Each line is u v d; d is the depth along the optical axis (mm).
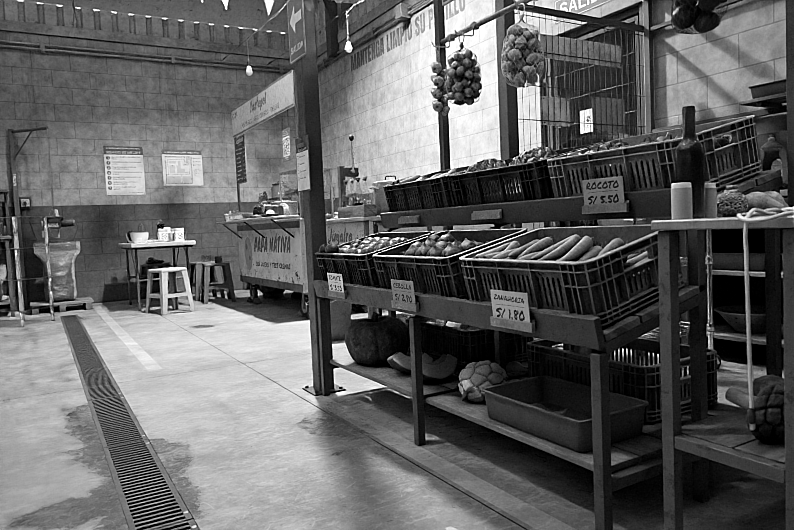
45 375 3611
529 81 2585
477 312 1809
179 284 8099
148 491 1898
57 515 1757
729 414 1514
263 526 1635
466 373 2092
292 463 2068
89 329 5391
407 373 2511
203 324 5377
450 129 6108
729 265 3179
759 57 3503
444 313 1966
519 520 1603
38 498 1880
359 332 2684
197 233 8199
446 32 6056
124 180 7729
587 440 1597
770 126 3476
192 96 8123
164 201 7979
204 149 8217
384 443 2219
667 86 4016
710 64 3755
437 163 6343
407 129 6800
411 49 6620
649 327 1524
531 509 1661
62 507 1808
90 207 7549
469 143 5860
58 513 1769
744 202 1419
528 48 2542
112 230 7679
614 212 1796
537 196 2137
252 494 1838
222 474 2001
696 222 1295
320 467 2022
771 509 1600
